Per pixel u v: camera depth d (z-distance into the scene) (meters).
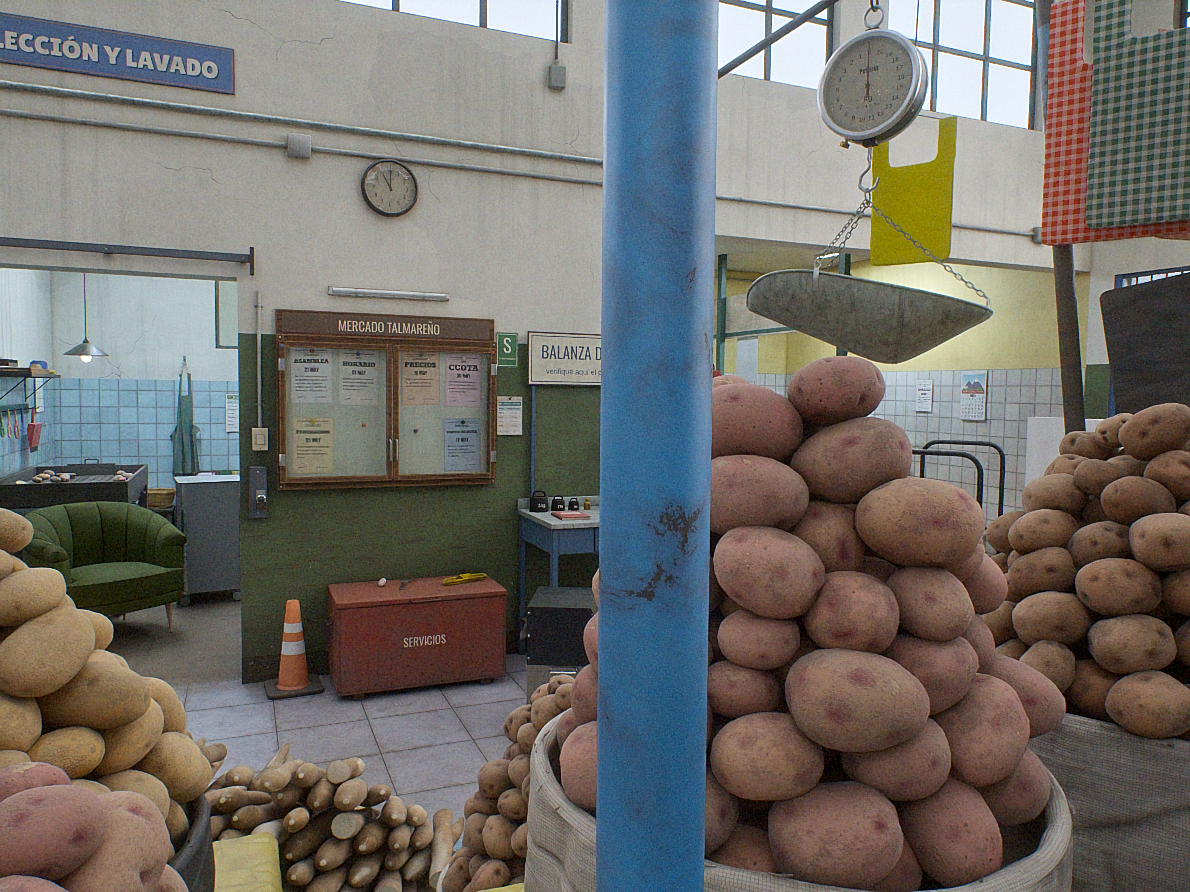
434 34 4.563
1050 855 0.624
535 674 3.777
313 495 4.471
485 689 4.366
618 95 0.277
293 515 4.438
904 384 8.519
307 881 1.558
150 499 7.432
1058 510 0.981
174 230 4.138
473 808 1.431
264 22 4.235
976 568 0.728
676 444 0.277
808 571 0.634
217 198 4.203
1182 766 0.807
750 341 8.473
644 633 0.280
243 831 1.566
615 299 0.281
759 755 0.604
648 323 0.275
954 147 1.987
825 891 0.570
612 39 0.279
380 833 1.683
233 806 1.545
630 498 0.280
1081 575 0.901
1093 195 1.406
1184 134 1.321
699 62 0.274
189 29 4.108
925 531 0.644
